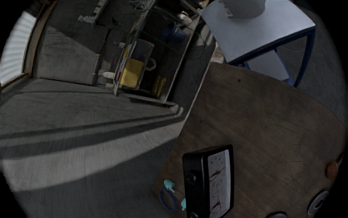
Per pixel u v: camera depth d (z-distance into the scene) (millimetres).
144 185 392
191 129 272
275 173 105
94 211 189
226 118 203
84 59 1110
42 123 343
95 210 195
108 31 1085
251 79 166
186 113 1454
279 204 71
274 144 121
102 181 320
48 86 716
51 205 92
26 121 241
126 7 1021
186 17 1155
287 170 88
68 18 624
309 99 72
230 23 253
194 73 1414
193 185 135
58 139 354
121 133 683
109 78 1448
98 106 887
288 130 104
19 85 322
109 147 517
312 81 312
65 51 871
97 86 1401
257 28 183
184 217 230
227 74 208
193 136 264
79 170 301
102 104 961
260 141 143
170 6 1315
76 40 900
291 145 95
